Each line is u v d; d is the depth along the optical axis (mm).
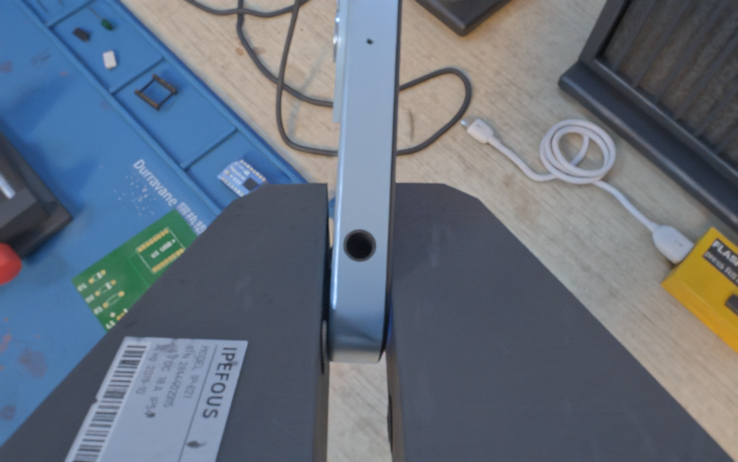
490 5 456
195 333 82
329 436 346
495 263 95
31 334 353
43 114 411
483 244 98
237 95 429
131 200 390
